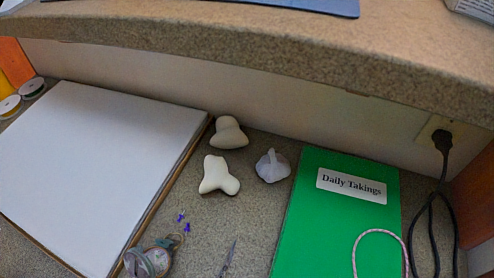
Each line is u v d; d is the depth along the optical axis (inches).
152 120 20.70
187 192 17.17
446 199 16.11
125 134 19.65
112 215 14.96
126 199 15.75
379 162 18.82
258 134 20.77
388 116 15.62
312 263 13.25
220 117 19.65
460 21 9.09
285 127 19.94
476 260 12.56
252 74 17.24
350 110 16.47
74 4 10.32
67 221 14.50
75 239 13.74
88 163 17.67
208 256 14.28
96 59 21.89
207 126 20.78
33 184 16.27
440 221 15.28
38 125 20.56
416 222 15.36
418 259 13.70
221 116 19.72
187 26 8.03
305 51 7.28
